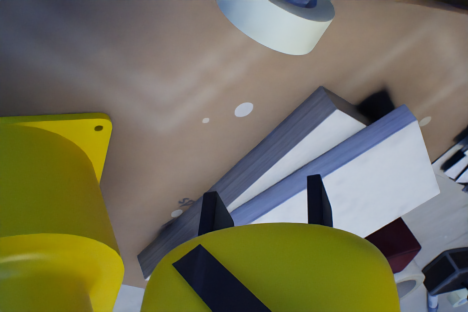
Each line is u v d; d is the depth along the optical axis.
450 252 0.790
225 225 0.185
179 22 0.287
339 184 0.410
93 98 0.305
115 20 0.271
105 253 0.288
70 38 0.269
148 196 0.399
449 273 0.780
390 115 0.390
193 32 0.296
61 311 0.257
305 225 0.147
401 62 0.391
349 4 0.326
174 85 0.322
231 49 0.317
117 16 0.270
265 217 0.405
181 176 0.396
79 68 0.286
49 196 0.271
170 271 0.151
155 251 0.447
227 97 0.348
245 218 0.407
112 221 0.406
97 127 0.321
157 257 0.444
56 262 0.271
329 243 0.142
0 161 0.271
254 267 0.137
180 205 0.425
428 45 0.388
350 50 0.359
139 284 0.502
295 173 0.404
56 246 0.266
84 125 0.311
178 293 0.143
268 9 0.239
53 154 0.293
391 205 0.479
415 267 0.662
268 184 0.405
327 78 0.373
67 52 0.275
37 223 0.256
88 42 0.275
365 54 0.368
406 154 0.414
